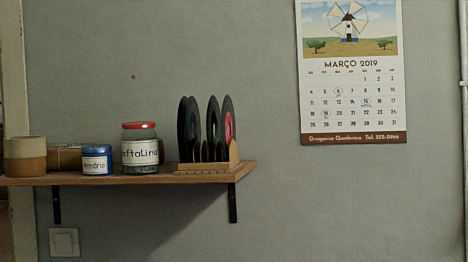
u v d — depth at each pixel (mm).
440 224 2897
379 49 2872
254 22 2926
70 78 3028
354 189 2926
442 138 2873
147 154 2744
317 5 2888
